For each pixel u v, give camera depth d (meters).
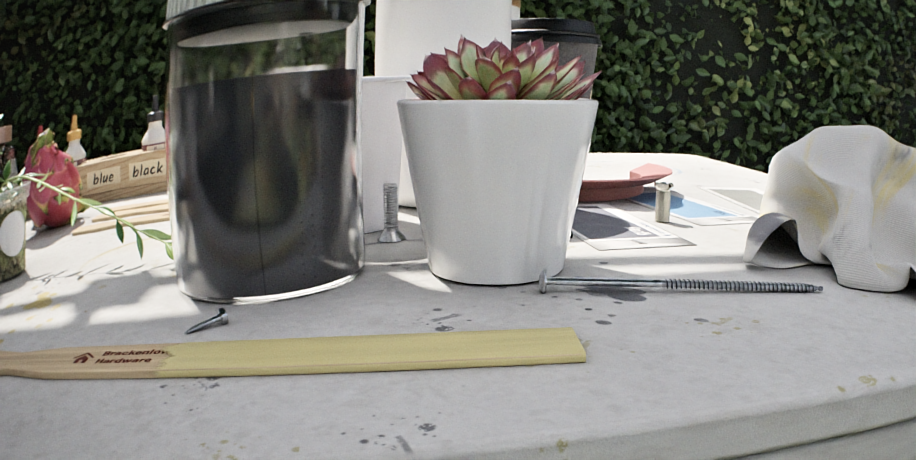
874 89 1.844
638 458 0.207
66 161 0.492
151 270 0.358
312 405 0.207
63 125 1.267
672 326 0.283
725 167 0.851
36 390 0.198
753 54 1.761
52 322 0.270
